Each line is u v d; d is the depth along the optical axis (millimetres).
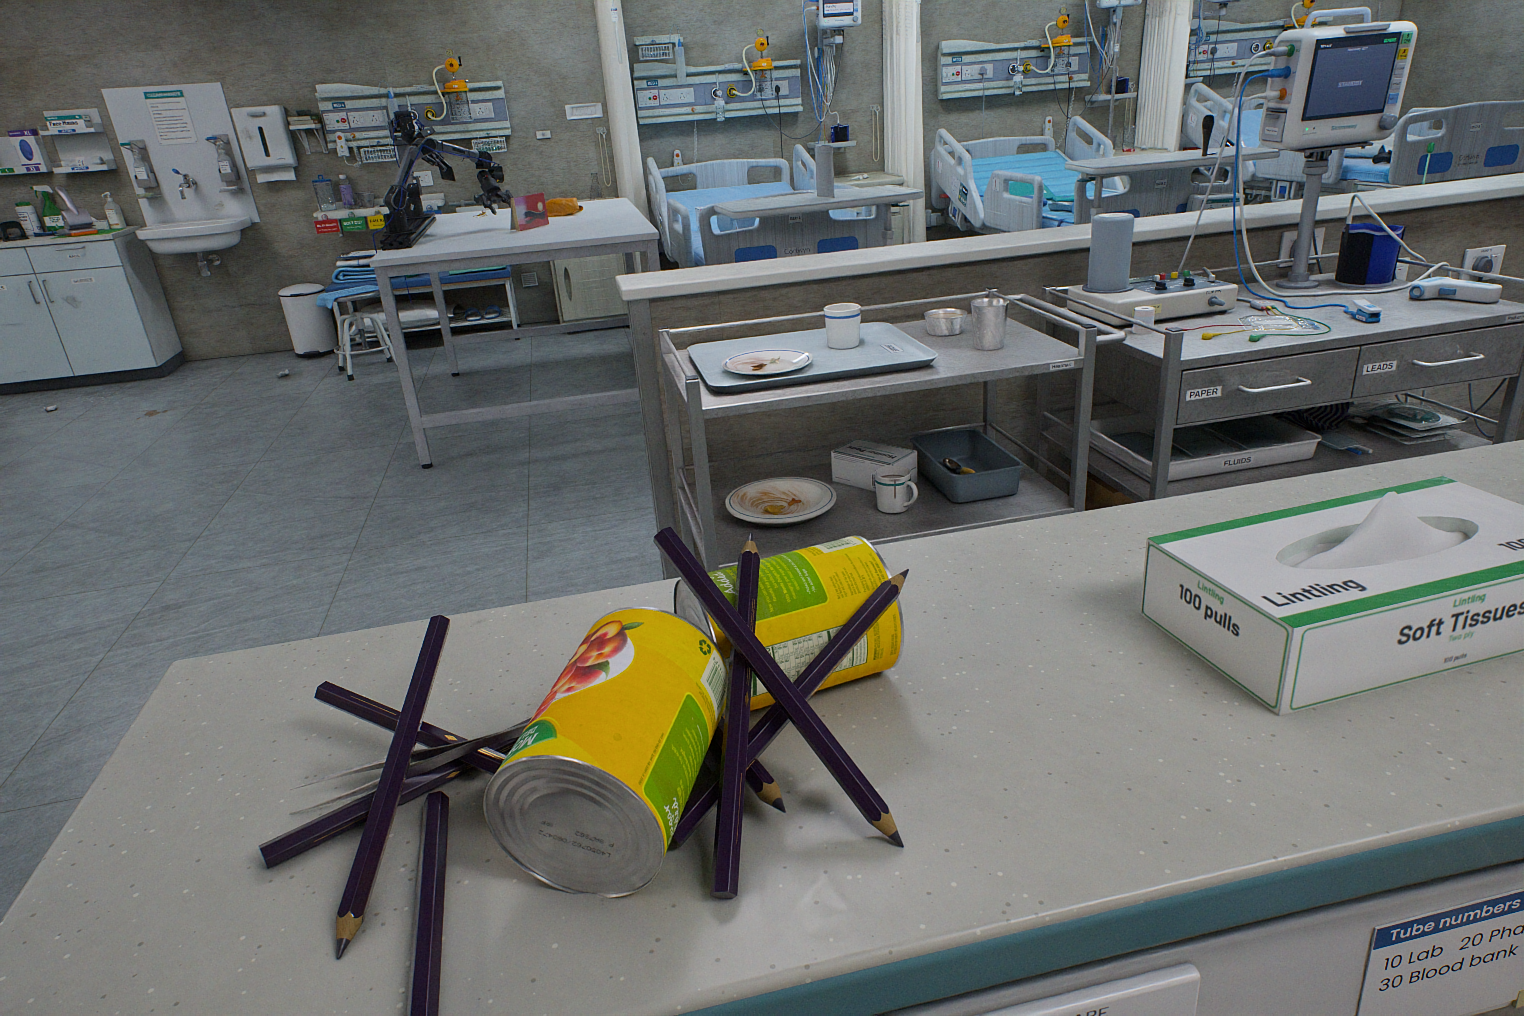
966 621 577
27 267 5548
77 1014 366
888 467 2063
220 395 5481
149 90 5730
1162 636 547
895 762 463
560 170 6375
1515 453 747
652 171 5930
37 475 4393
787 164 6512
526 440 4366
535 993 358
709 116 6353
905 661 542
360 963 377
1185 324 2076
